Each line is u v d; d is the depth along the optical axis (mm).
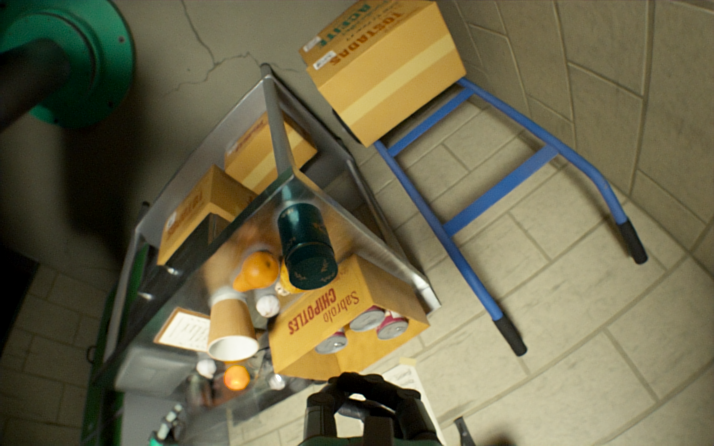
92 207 1169
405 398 195
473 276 587
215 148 1040
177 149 1170
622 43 377
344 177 1339
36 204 1035
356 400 229
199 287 567
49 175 990
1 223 1001
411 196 765
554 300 661
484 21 721
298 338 637
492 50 806
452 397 693
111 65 824
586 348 572
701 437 362
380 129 884
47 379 973
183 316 603
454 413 671
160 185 1244
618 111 497
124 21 769
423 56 765
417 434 157
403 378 786
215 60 999
